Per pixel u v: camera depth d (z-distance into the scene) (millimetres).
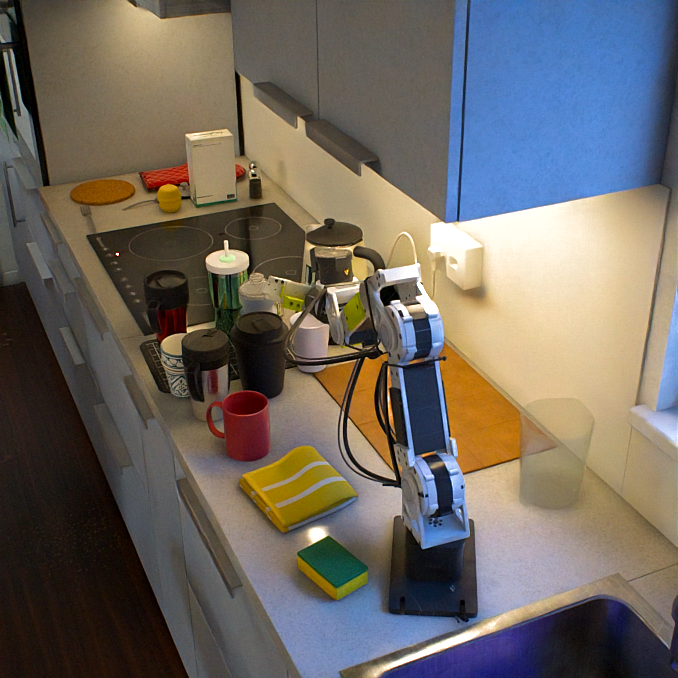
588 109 1347
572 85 1320
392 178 1453
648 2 1310
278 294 1847
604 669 1570
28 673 2576
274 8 1733
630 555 1586
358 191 2440
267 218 2737
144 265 2492
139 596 2808
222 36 2986
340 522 1660
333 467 1788
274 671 1587
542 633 1493
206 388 1862
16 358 3925
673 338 1528
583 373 1735
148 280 2080
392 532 1637
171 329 2088
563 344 1772
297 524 1648
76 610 2764
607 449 1718
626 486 1690
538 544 1609
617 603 1506
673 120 1413
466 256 1944
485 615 1478
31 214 3438
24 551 2971
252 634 1676
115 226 2712
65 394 3700
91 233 2674
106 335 2456
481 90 1267
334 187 2572
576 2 1266
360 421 1903
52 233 2782
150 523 2452
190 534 1997
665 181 1454
